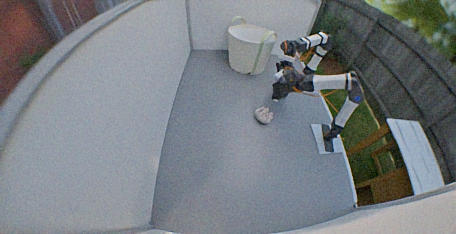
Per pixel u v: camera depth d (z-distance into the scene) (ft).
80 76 0.666
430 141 2.202
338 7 7.749
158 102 2.134
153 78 1.883
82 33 0.559
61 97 0.530
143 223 1.430
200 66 3.605
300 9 2.785
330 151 2.246
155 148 2.053
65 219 0.439
